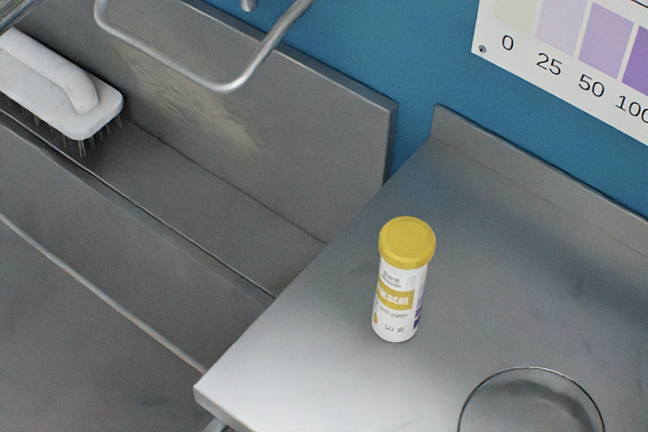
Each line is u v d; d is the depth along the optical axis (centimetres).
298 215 86.0
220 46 76.6
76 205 94.1
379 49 67.0
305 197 83.2
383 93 69.9
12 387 95.6
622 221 61.5
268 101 77.3
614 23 52.0
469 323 58.8
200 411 94.8
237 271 84.0
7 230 108.4
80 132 88.3
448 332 58.3
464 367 56.8
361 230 63.1
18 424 93.0
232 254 85.1
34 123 94.6
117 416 94.1
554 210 64.5
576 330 58.5
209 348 94.2
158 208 88.1
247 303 83.4
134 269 94.2
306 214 85.0
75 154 92.1
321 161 78.1
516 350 57.6
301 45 72.3
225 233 86.5
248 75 50.8
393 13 63.7
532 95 60.5
